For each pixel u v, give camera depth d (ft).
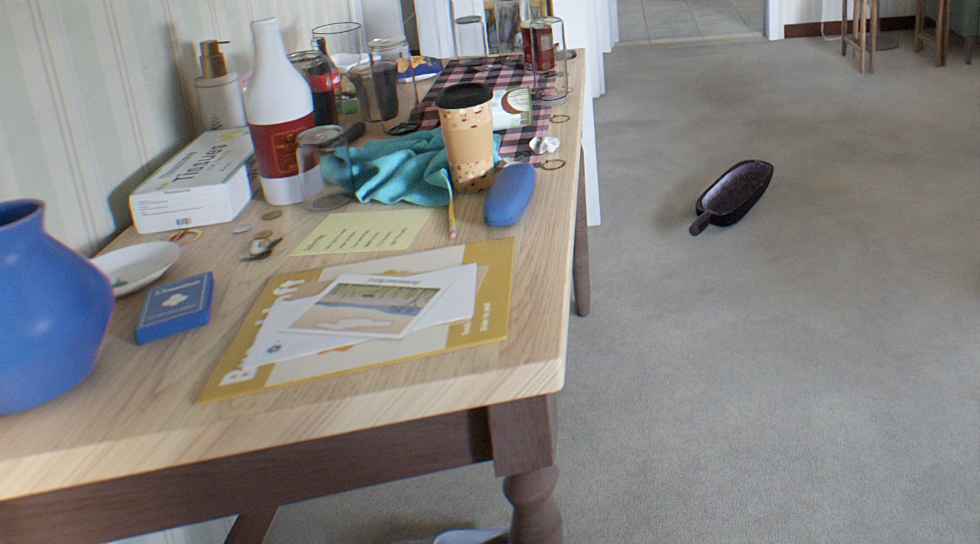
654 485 4.757
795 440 5.110
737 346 6.026
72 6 3.146
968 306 6.547
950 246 7.481
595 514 4.556
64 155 3.055
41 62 2.960
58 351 2.264
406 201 3.556
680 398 5.478
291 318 2.680
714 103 11.294
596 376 5.691
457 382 2.426
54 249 2.328
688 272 7.019
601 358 5.883
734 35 14.977
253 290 2.875
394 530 4.449
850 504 4.632
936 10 13.989
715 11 16.911
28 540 2.297
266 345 2.546
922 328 6.256
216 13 4.280
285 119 3.418
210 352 2.539
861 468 4.891
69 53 3.114
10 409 2.254
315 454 2.486
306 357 2.498
